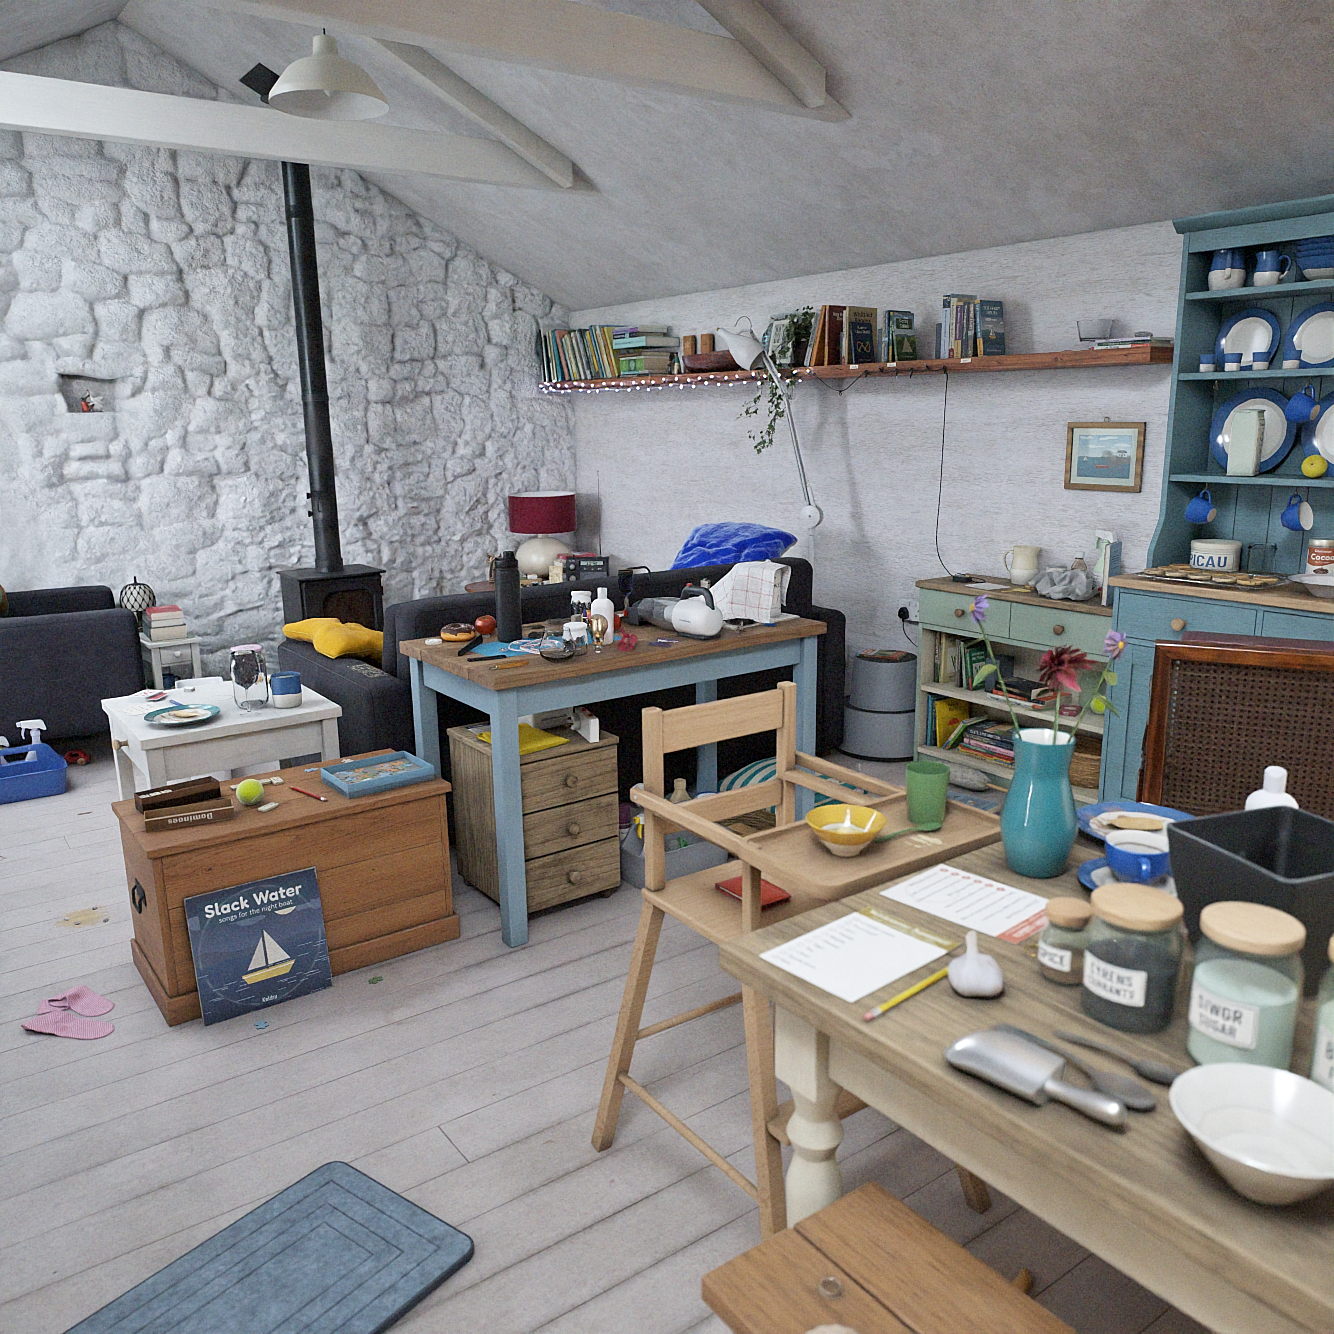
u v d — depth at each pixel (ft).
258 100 17.491
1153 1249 3.365
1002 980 4.143
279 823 8.884
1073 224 12.741
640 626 11.306
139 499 18.009
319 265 18.791
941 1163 6.974
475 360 20.750
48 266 16.653
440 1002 8.979
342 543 19.933
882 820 5.580
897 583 15.914
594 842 10.543
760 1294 4.059
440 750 11.528
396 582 20.666
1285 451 11.173
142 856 8.722
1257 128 10.199
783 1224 5.773
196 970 8.627
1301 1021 3.975
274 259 18.402
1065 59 10.229
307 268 17.415
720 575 13.475
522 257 19.928
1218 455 11.720
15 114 11.995
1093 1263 6.143
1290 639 7.871
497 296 20.781
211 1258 6.206
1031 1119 3.454
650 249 17.607
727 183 14.695
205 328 18.062
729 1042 8.345
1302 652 7.545
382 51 13.997
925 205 13.478
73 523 17.528
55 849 12.312
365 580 18.455
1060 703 13.349
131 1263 6.253
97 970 9.590
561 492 21.816
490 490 21.531
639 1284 6.045
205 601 18.745
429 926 9.867
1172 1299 3.337
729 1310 4.017
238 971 8.808
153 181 17.162
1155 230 12.123
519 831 9.691
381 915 9.613
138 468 17.849
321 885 9.238
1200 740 8.187
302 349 17.682
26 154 16.357
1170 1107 3.502
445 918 9.957
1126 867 4.957
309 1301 5.896
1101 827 5.762
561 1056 8.198
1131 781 11.705
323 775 9.783
